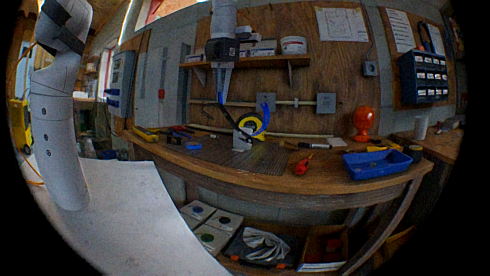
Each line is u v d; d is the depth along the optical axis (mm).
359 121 489
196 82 1011
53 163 58
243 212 801
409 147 190
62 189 54
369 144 421
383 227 119
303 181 270
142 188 208
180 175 431
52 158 59
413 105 415
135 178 235
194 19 1110
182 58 1012
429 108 334
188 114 1040
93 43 3024
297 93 745
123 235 75
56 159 66
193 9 1132
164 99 1020
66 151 89
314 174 294
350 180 223
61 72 96
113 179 197
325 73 691
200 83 996
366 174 200
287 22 793
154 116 1060
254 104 791
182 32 1149
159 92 1050
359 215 461
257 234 516
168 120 988
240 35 438
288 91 766
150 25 1396
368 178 197
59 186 51
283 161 395
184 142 546
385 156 255
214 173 334
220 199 881
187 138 620
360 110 500
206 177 389
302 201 275
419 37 379
